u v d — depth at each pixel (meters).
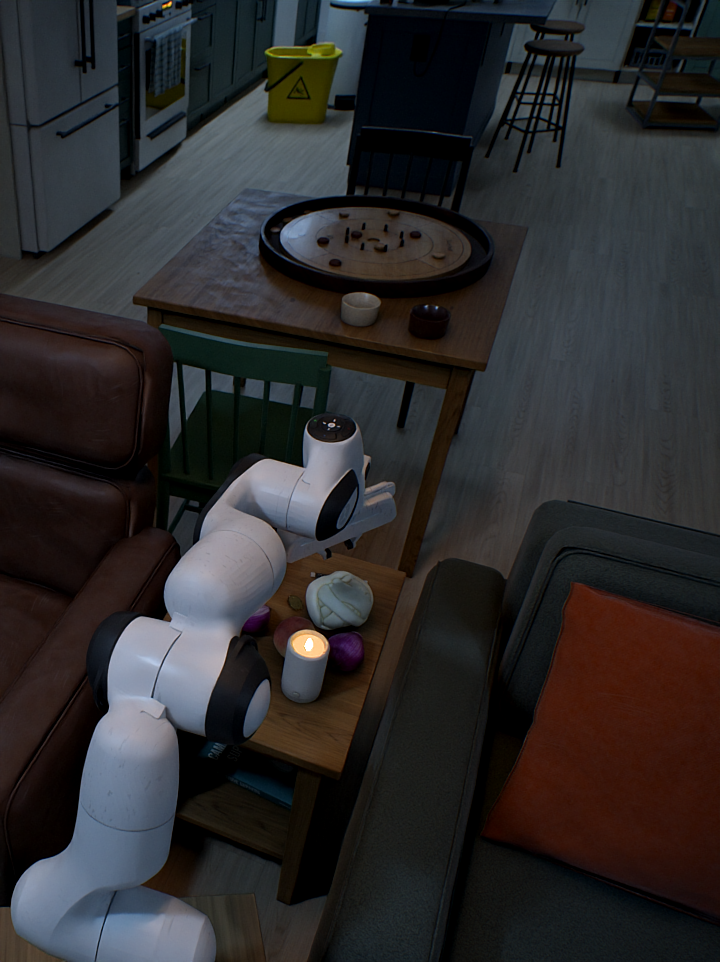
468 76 4.428
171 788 0.904
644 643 1.259
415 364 2.087
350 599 1.542
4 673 1.659
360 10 5.819
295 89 5.838
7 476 1.773
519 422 3.095
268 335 2.212
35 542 1.821
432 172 4.788
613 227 4.456
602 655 1.283
